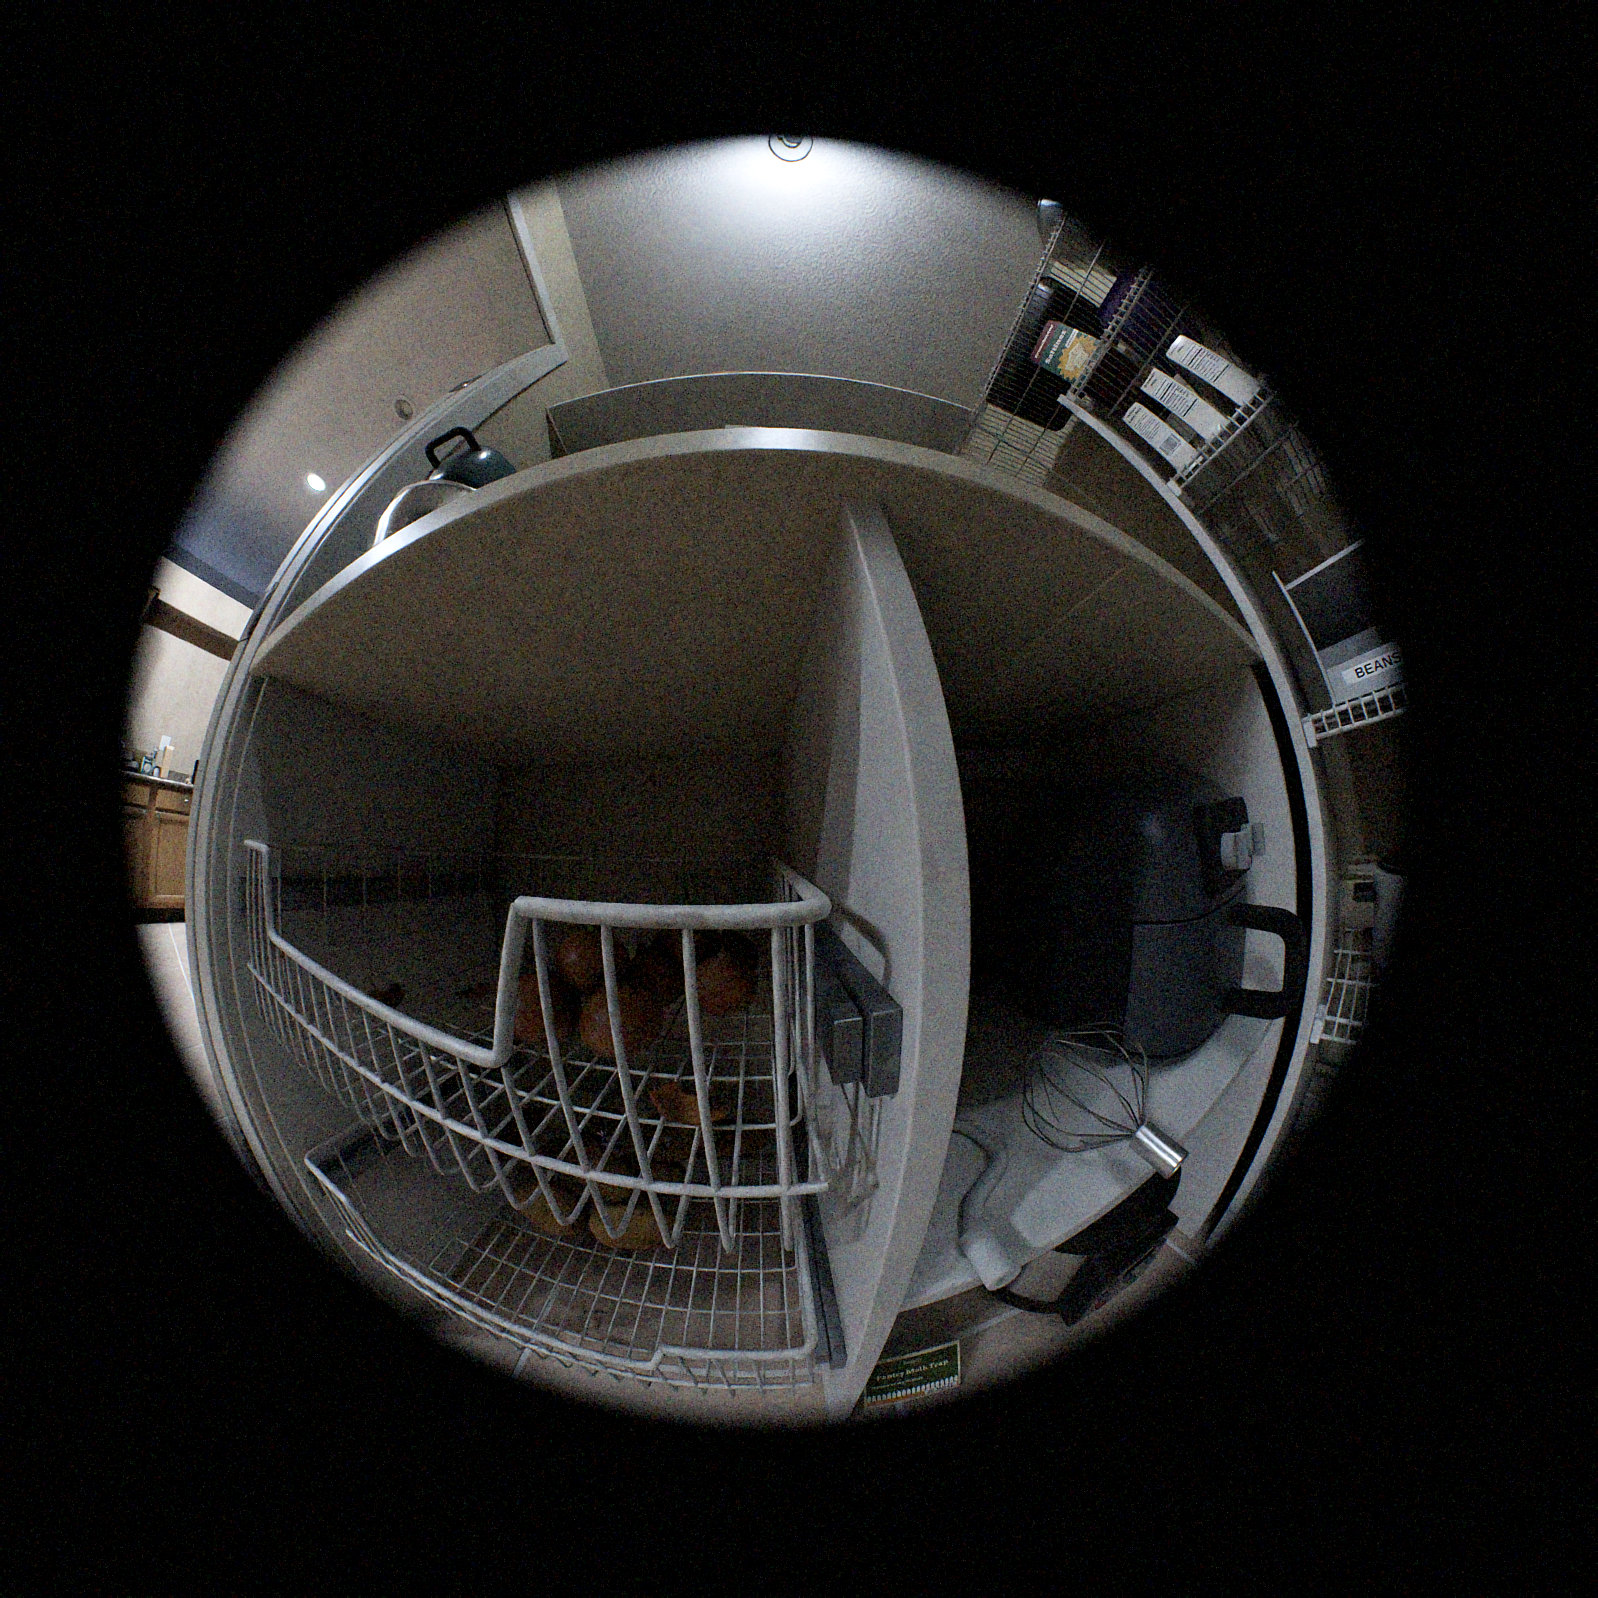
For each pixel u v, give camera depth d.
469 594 0.129
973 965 0.446
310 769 0.150
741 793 0.515
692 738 0.431
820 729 0.201
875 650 0.100
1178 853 0.140
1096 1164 0.068
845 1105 0.126
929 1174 0.056
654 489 0.100
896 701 0.088
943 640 0.216
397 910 0.251
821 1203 0.151
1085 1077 0.148
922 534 0.125
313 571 0.114
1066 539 0.104
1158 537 0.323
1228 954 0.100
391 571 0.089
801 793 0.302
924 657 0.090
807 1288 0.067
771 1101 0.407
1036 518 0.098
